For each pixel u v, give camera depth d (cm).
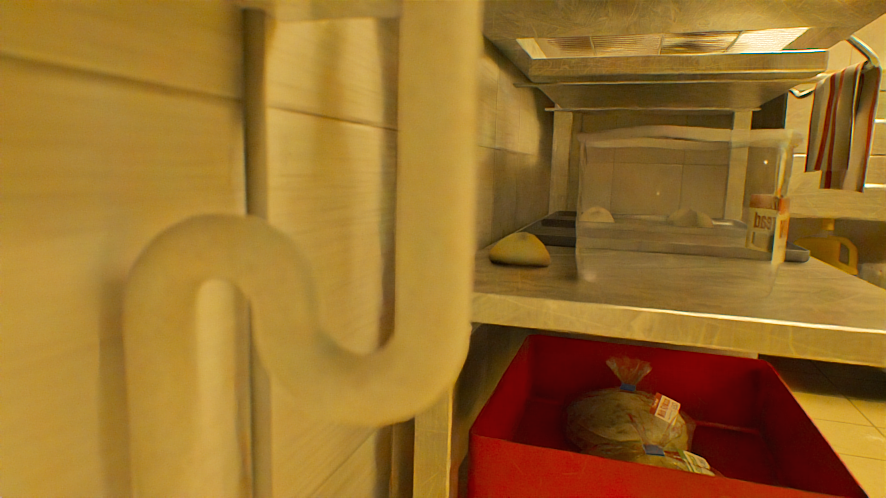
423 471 60.7
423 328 23.1
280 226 43.4
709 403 98.9
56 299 26.5
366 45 55.0
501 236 122.9
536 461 63.6
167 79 31.9
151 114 31.0
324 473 53.1
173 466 28.9
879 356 46.8
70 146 26.6
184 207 33.8
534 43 114.6
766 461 87.2
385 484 68.1
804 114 146.4
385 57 59.4
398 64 62.8
